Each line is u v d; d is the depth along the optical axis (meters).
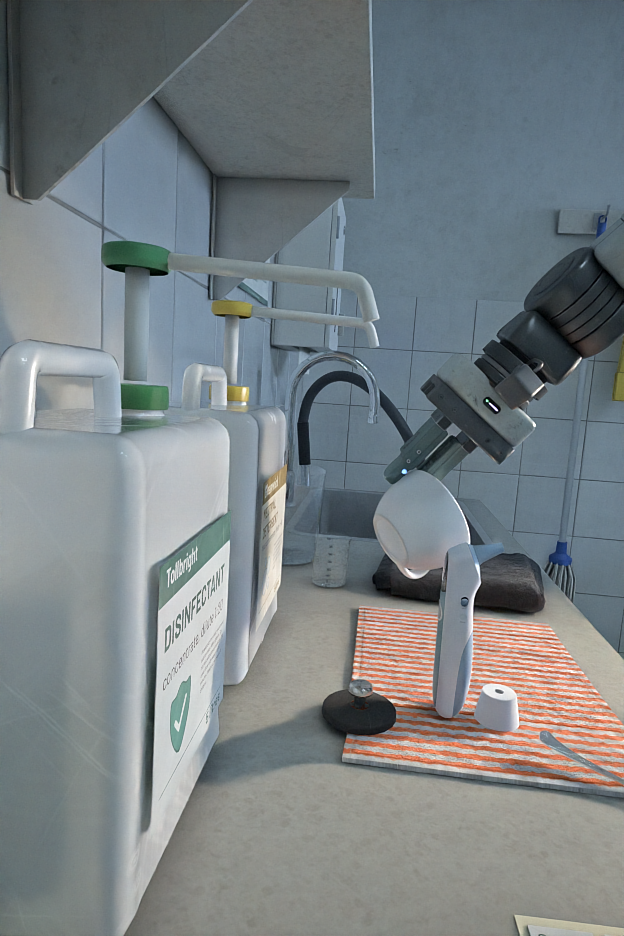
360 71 0.582
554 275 0.522
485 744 0.487
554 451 2.085
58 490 0.264
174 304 0.785
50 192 0.485
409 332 2.080
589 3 1.901
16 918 0.293
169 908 0.326
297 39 0.536
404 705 0.538
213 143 0.783
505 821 0.408
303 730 0.497
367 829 0.392
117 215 0.603
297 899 0.336
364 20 0.502
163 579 0.295
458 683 0.507
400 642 0.670
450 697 0.510
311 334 1.447
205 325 0.925
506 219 2.003
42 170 0.437
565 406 2.062
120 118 0.427
